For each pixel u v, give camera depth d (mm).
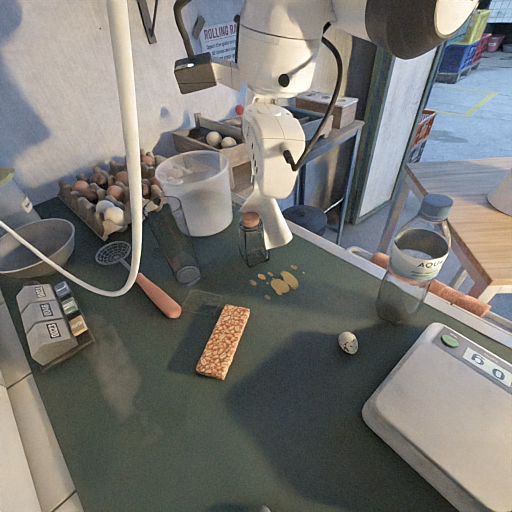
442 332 378
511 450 263
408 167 787
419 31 235
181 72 289
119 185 713
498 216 606
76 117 757
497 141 2615
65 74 700
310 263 530
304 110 1123
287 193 330
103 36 716
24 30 618
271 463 314
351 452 316
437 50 1396
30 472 331
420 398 301
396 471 300
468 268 551
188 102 951
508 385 315
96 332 459
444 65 3978
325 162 1735
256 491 298
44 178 773
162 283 525
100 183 735
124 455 332
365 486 294
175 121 952
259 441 331
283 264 534
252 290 495
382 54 1250
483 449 265
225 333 421
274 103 377
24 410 383
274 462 315
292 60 277
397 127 1577
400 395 305
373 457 311
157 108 891
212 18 876
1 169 634
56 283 548
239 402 364
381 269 513
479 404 292
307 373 383
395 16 231
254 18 261
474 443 269
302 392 366
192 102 961
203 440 336
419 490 288
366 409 318
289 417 346
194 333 442
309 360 396
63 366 420
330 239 1838
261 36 266
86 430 355
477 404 292
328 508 284
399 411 294
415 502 282
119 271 557
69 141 772
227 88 1028
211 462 320
